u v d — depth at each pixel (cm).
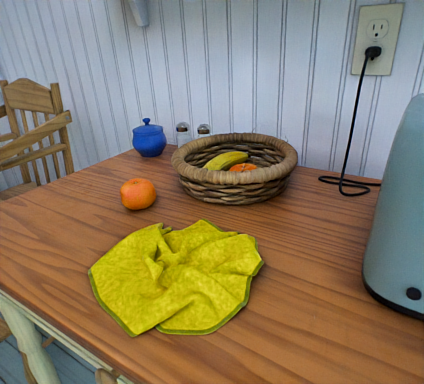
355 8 55.4
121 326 33.2
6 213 56.9
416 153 27.0
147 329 32.1
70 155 97.4
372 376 27.4
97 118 106.2
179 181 66.0
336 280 38.0
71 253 45.3
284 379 27.5
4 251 46.5
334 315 33.4
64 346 117.9
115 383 34.3
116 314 34.6
